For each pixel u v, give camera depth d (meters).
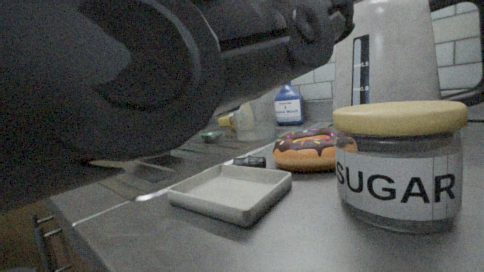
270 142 0.415
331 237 0.142
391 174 0.134
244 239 0.150
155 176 0.317
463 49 0.433
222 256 0.136
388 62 0.293
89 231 0.182
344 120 0.152
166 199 0.227
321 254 0.129
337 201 0.186
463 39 0.430
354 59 0.320
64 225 0.227
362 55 0.310
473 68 0.429
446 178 0.129
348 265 0.119
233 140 0.501
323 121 0.625
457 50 0.439
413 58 0.287
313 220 0.163
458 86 0.447
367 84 0.308
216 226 0.169
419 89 0.289
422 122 0.123
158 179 0.283
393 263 0.117
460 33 0.432
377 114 0.134
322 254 0.129
